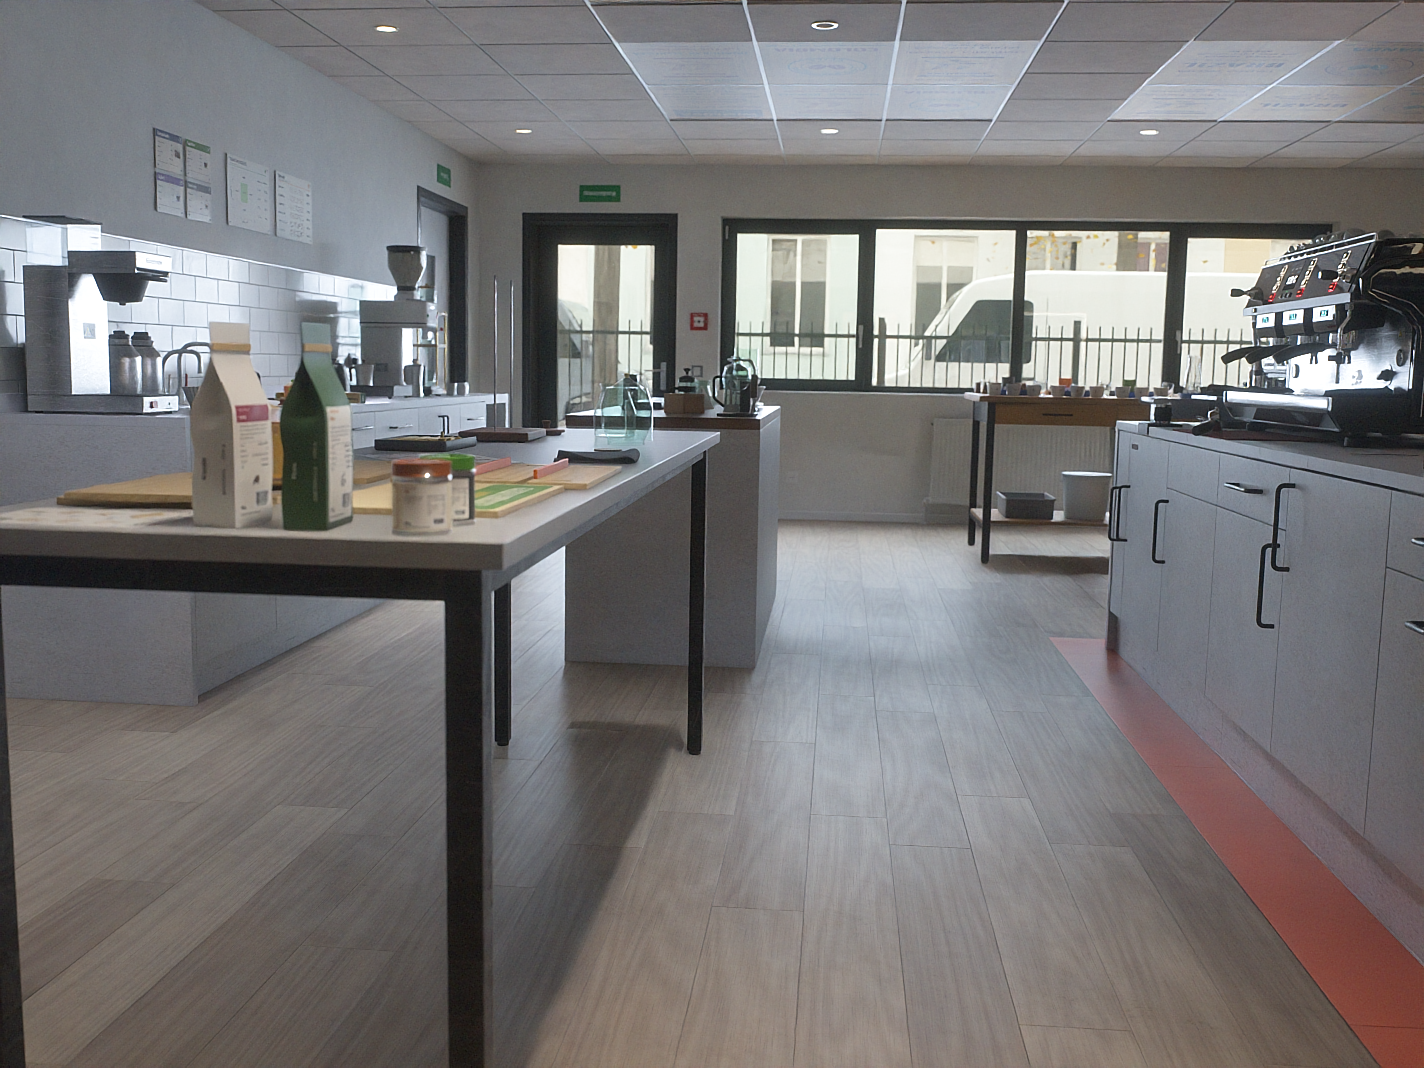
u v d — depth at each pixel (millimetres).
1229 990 2348
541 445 2928
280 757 3640
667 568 4820
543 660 4899
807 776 3557
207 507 1396
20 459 4118
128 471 4087
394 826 3115
